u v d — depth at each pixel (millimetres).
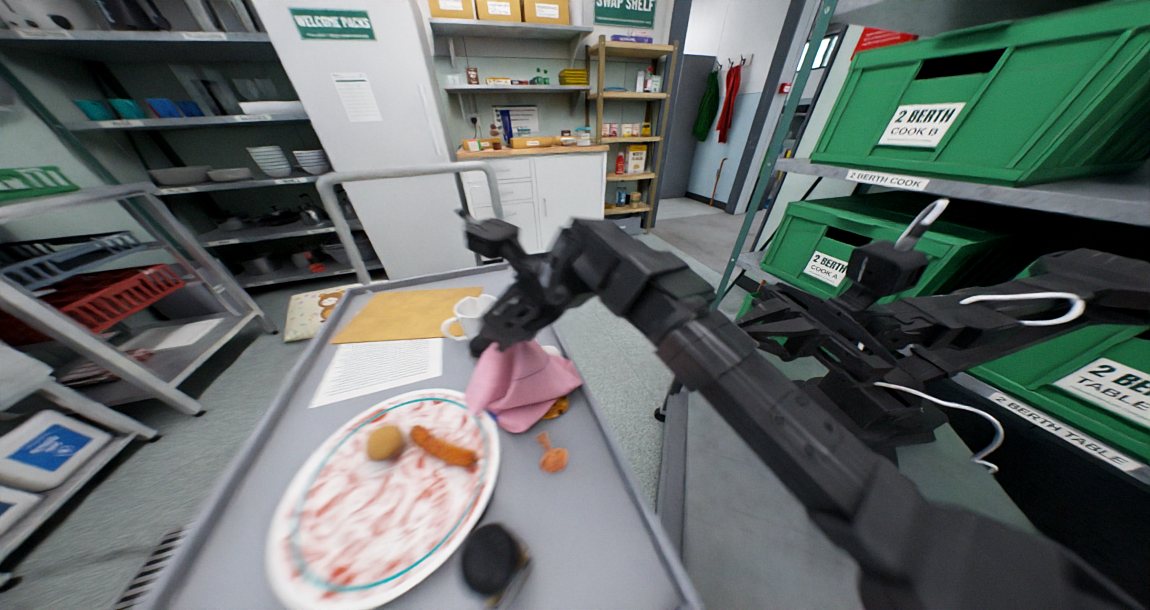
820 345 288
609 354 1304
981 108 472
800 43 2276
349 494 314
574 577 254
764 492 392
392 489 318
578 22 1649
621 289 175
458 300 680
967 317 274
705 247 2385
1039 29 401
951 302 294
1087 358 419
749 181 3009
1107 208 384
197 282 1168
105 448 840
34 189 785
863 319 273
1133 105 422
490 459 336
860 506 103
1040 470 702
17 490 676
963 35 469
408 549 268
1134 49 345
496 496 316
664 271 170
